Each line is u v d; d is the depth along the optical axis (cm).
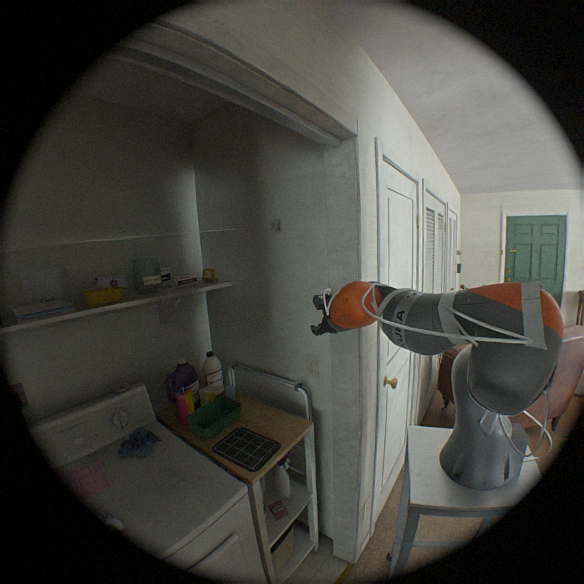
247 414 124.3
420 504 69.2
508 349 37.1
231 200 137.2
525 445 70.2
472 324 45.8
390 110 117.7
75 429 91.2
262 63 48.6
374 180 102.9
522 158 221.8
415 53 91.7
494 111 136.1
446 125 161.7
